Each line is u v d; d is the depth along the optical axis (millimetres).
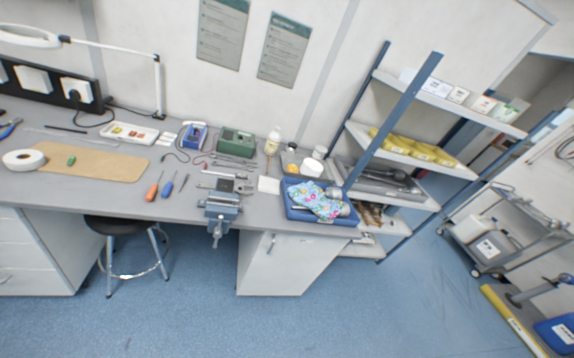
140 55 1008
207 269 1426
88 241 1072
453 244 2657
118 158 827
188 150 1021
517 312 1930
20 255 787
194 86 1128
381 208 1835
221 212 629
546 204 2149
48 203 611
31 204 597
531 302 2106
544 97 4880
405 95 905
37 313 1007
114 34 945
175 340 1094
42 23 893
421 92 892
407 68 1010
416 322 1632
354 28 1044
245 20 967
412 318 1648
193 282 1336
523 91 4930
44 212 761
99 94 962
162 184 804
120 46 976
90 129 910
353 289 1677
